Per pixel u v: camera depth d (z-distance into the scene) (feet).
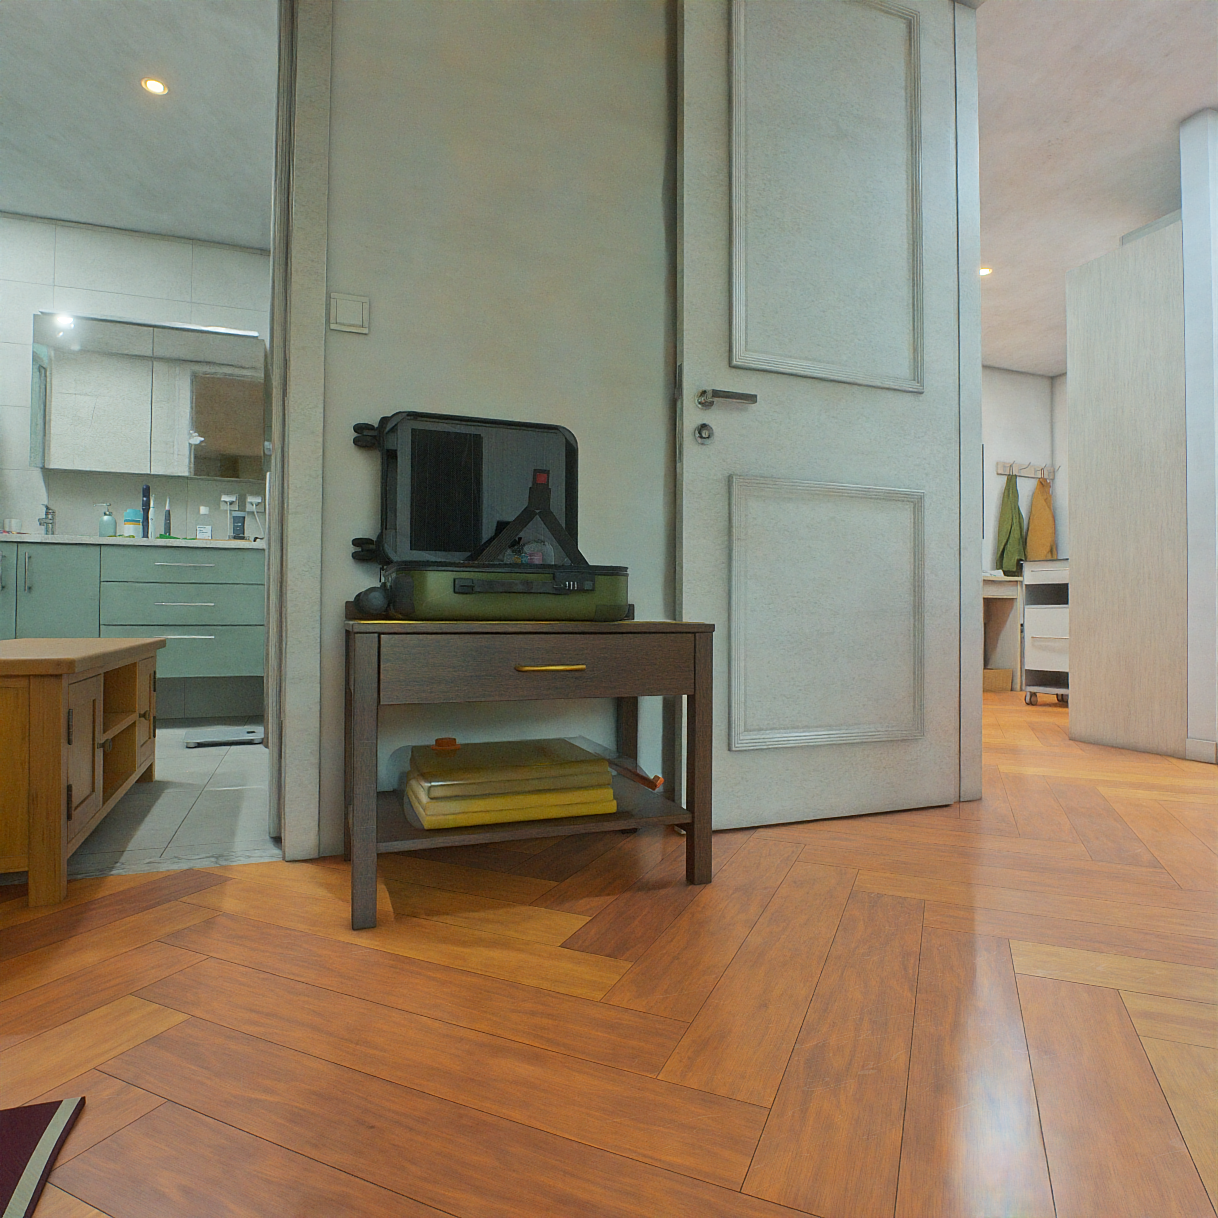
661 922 4.345
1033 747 10.215
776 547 6.356
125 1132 2.516
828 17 6.610
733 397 6.013
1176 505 9.505
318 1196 2.253
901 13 6.871
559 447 5.802
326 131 5.490
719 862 5.414
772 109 6.391
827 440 6.564
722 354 6.208
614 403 6.317
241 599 11.529
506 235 6.006
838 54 6.642
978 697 7.294
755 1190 2.293
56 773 4.505
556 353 6.143
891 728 6.744
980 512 7.327
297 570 5.399
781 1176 2.352
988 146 10.037
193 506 12.677
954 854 5.599
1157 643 9.713
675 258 6.530
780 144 6.415
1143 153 10.103
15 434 11.791
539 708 6.064
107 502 12.233
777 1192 2.285
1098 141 9.871
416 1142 2.498
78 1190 2.250
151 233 12.477
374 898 4.237
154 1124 2.560
